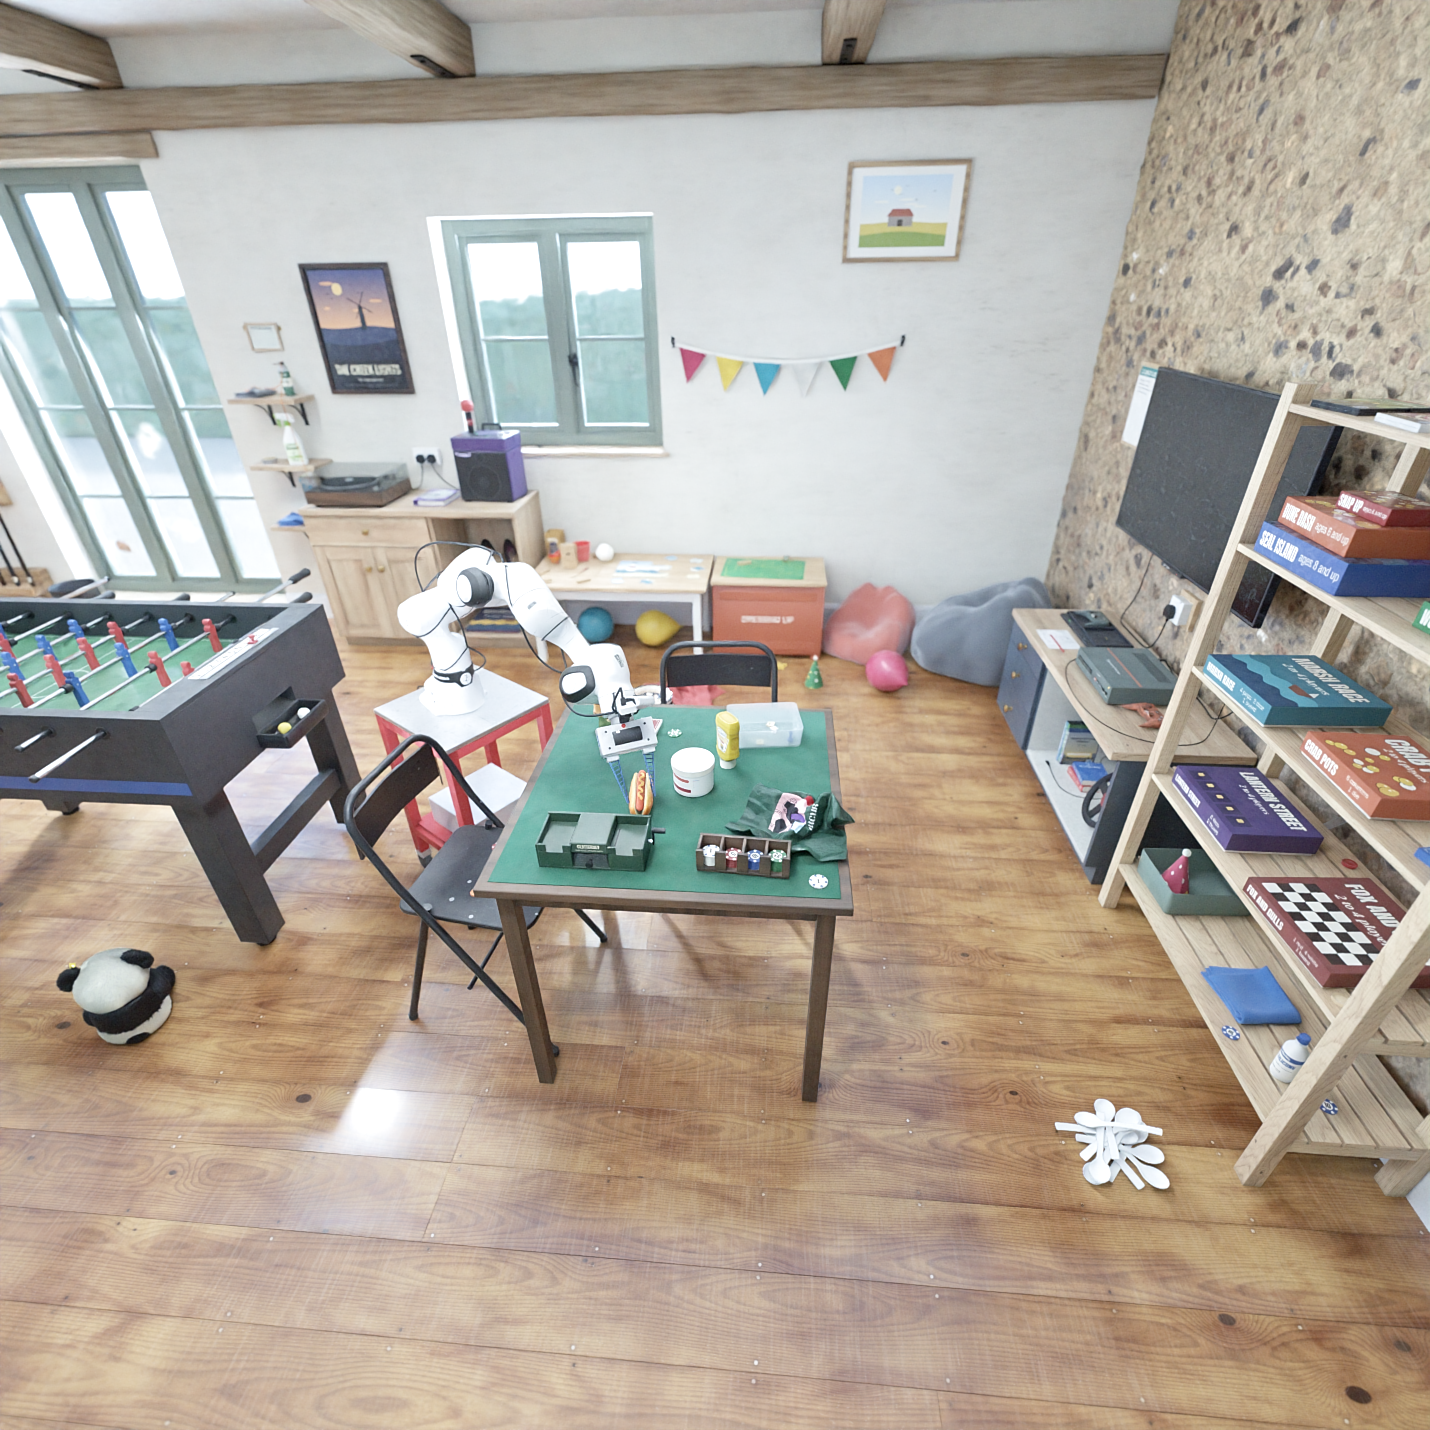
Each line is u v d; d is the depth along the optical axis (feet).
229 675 6.730
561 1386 4.601
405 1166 5.756
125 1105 6.211
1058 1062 6.449
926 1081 6.312
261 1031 6.810
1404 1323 4.825
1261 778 6.610
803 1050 6.578
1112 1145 5.669
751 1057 6.525
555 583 12.564
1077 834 8.579
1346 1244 5.220
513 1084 6.332
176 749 6.154
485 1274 5.124
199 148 11.174
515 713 7.413
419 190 11.234
